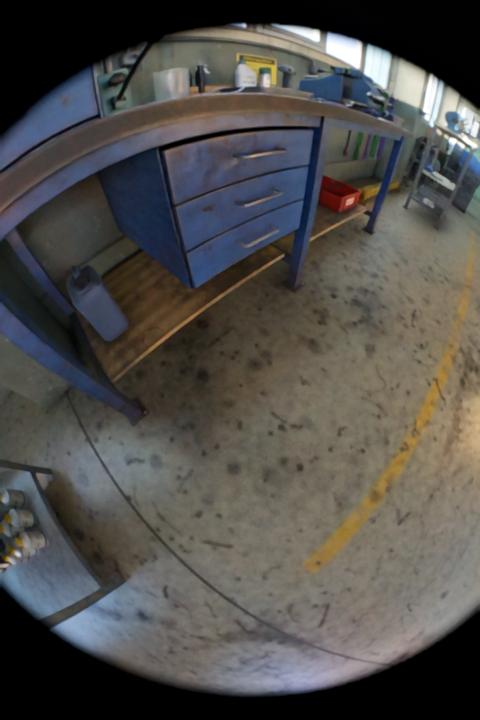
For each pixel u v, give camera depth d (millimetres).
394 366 947
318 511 693
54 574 368
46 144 120
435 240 1523
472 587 345
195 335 1007
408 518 646
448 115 593
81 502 660
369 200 1744
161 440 805
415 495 688
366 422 838
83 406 848
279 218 649
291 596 531
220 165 374
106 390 605
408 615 386
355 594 510
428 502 665
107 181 522
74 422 813
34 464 699
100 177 541
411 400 873
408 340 1012
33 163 116
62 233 678
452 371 935
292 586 554
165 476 745
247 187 471
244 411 862
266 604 515
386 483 724
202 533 655
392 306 1106
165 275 932
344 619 447
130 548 600
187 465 768
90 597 313
